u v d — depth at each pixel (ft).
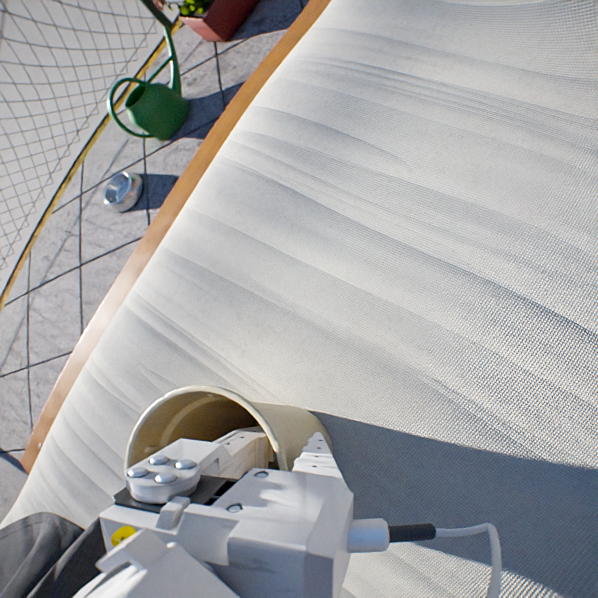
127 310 1.093
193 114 4.999
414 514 0.708
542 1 0.774
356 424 0.784
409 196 0.824
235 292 0.965
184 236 1.052
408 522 0.709
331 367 0.829
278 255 0.934
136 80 4.420
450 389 0.722
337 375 0.820
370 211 0.856
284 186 0.947
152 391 1.008
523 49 0.769
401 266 0.804
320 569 0.298
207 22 4.650
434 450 0.715
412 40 0.879
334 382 0.820
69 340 5.225
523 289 0.700
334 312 0.849
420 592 0.670
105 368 1.079
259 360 0.908
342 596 0.728
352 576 0.730
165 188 4.943
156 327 1.032
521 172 0.735
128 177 5.153
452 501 0.685
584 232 0.670
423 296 0.774
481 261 0.740
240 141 1.019
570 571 0.584
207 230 1.021
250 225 0.972
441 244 0.777
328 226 0.893
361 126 0.896
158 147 5.168
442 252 0.774
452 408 0.715
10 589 0.929
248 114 1.038
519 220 0.723
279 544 0.298
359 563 0.730
